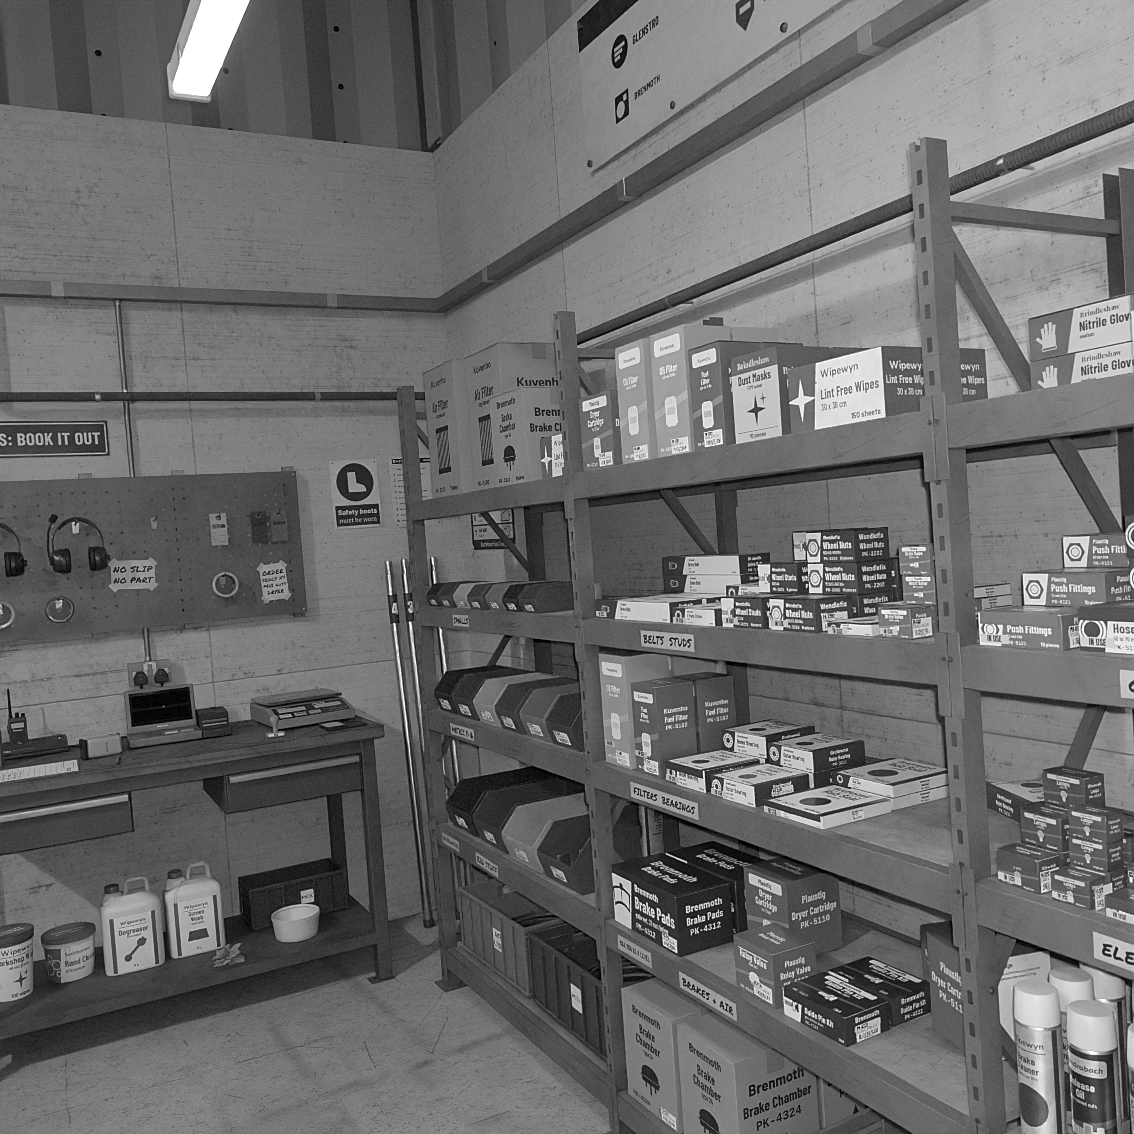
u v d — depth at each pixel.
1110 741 1.927
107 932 3.539
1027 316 2.009
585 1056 2.852
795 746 2.231
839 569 1.989
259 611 4.102
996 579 2.120
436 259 4.509
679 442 2.243
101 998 3.373
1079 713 1.979
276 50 4.240
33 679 3.773
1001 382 2.072
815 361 1.991
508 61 3.894
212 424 4.069
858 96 2.345
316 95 4.333
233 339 4.110
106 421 3.888
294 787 3.640
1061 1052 1.566
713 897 2.424
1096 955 1.421
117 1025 3.581
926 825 1.903
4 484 3.692
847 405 1.797
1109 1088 1.480
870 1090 1.833
